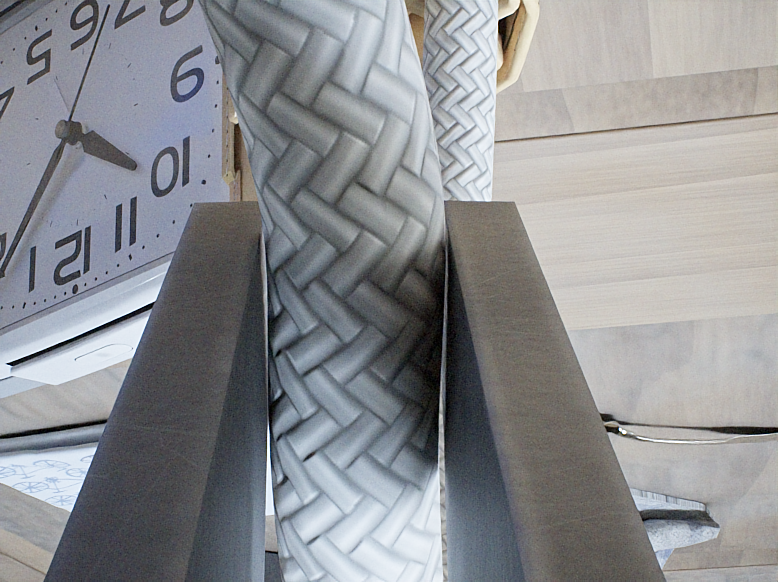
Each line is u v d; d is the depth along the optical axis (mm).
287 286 98
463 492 88
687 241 622
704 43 501
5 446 879
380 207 94
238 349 82
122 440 68
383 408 100
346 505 103
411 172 95
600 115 530
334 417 101
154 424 70
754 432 915
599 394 841
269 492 976
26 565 1161
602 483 64
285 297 99
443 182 238
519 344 80
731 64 514
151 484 64
